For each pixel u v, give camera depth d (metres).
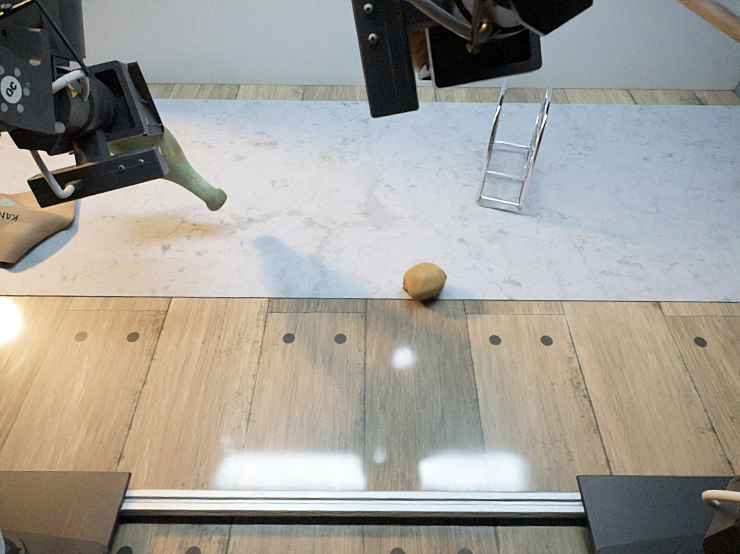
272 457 0.543
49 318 0.654
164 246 0.733
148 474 0.530
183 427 0.563
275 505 0.493
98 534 0.470
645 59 0.975
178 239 0.742
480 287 0.692
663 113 0.965
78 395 0.586
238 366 0.613
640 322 0.660
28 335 0.637
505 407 0.583
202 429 0.562
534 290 0.689
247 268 0.708
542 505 0.496
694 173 0.852
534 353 0.629
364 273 0.705
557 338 0.643
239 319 0.656
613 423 0.572
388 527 0.501
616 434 0.564
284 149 0.881
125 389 0.592
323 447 0.551
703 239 0.754
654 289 0.693
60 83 0.407
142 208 0.783
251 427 0.564
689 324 0.659
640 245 0.745
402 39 0.301
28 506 0.484
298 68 0.991
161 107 0.959
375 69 0.308
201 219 0.769
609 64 0.983
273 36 0.943
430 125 0.932
